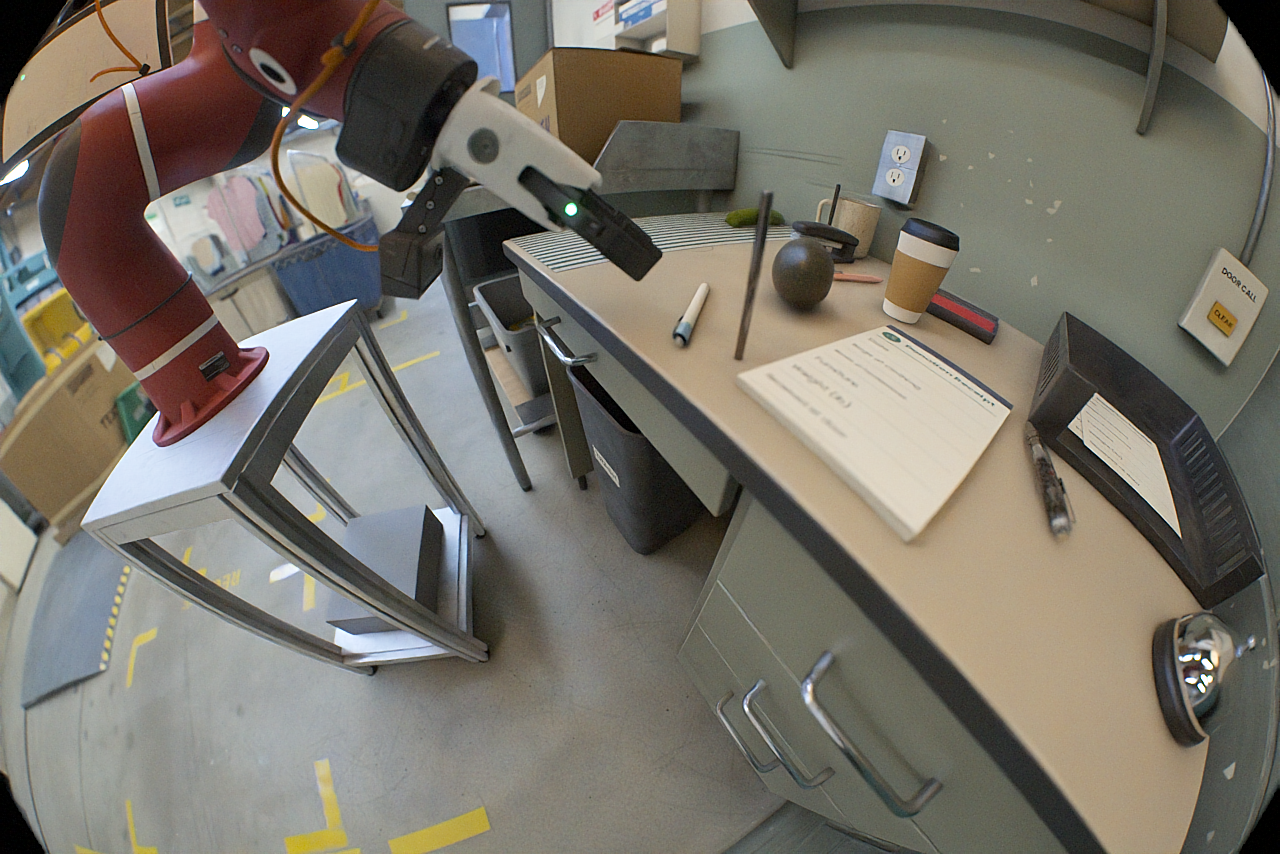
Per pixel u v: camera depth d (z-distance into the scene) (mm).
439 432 1283
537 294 501
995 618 105
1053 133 189
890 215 466
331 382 1592
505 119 143
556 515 1022
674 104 583
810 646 211
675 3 469
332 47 84
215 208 1401
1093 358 258
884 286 402
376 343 510
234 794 318
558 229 197
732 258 438
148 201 109
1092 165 166
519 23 920
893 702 148
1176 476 140
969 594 116
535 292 508
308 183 1996
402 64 108
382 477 1113
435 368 1626
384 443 1239
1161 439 182
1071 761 52
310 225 2232
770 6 345
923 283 273
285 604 735
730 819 480
